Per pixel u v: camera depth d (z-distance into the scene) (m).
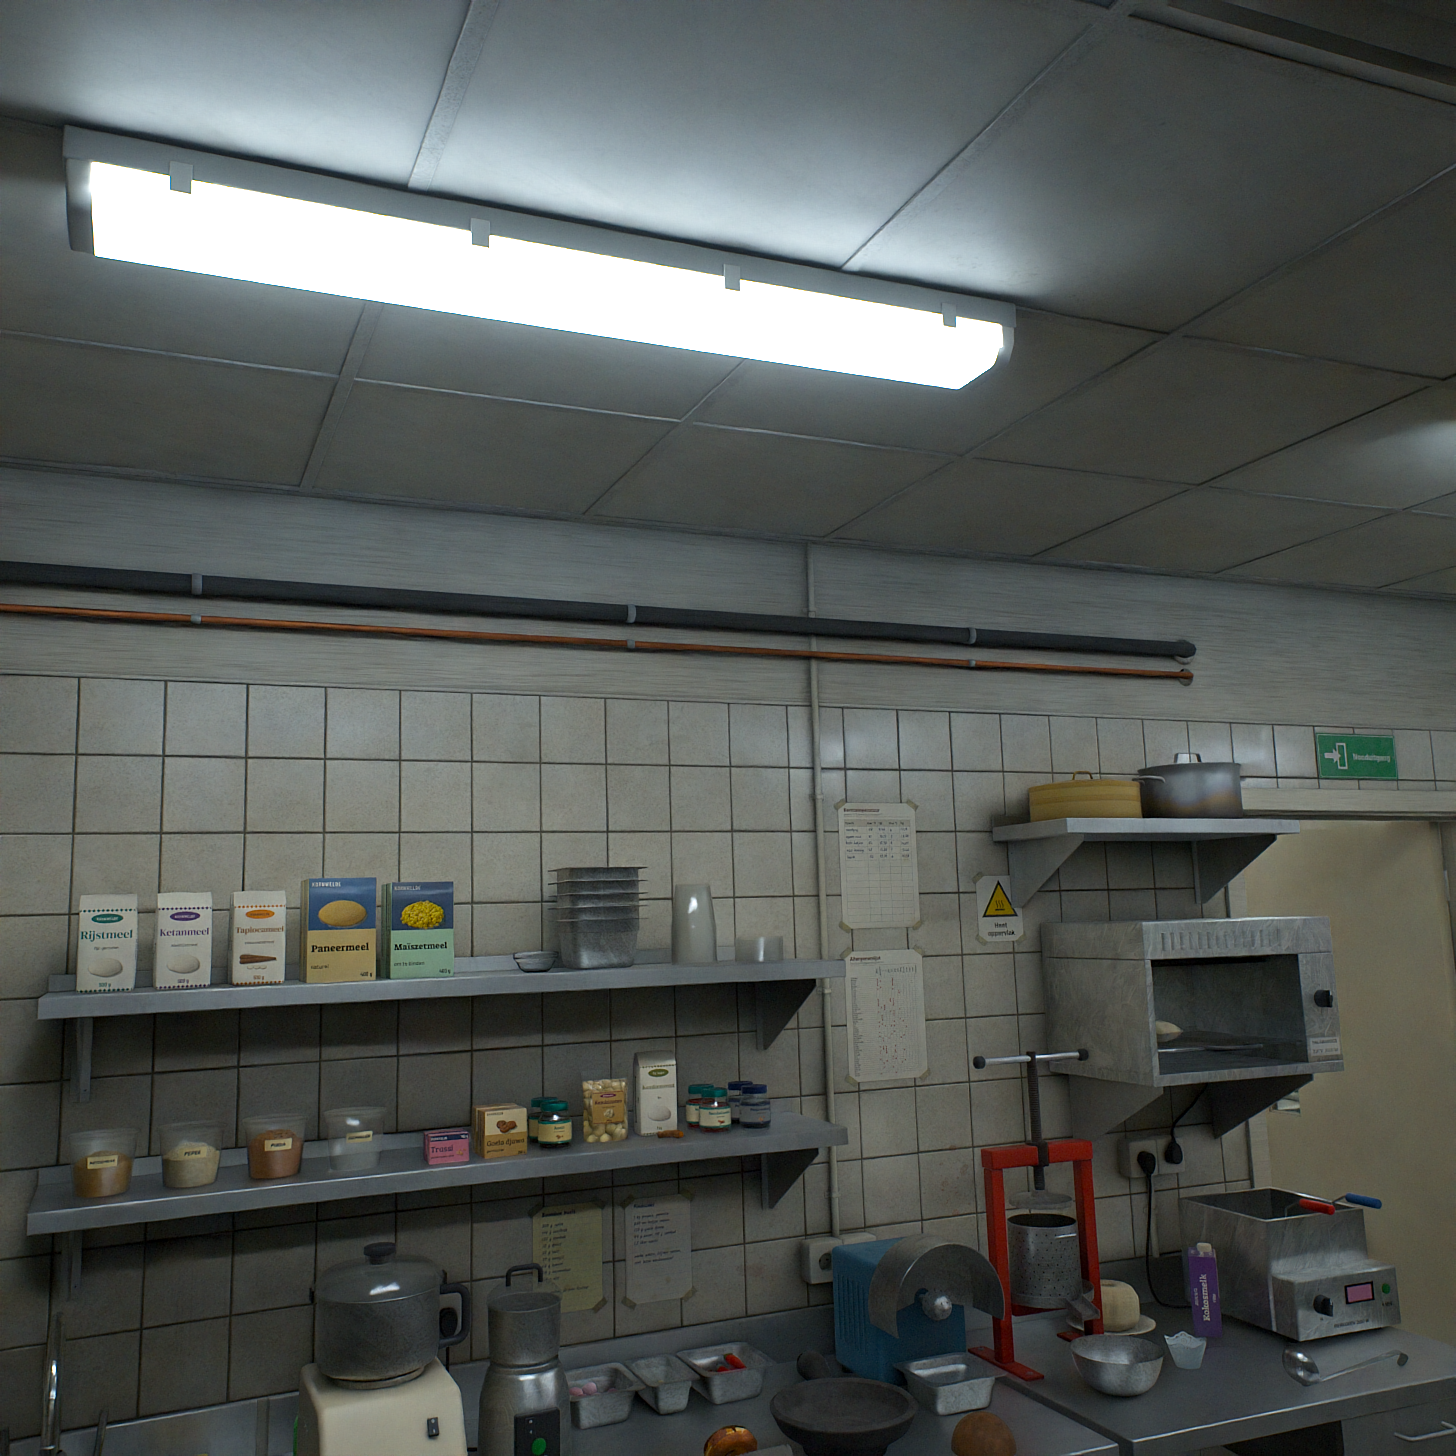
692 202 1.742
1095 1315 2.867
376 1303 2.246
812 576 3.283
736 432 2.548
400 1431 2.174
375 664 2.861
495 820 2.909
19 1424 2.429
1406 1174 4.223
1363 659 4.003
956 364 2.030
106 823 2.612
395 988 2.487
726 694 3.174
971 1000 3.313
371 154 1.619
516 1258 2.801
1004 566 3.542
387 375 2.254
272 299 1.979
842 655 3.262
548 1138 2.639
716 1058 3.032
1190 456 2.780
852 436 2.603
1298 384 2.418
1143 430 2.619
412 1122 2.756
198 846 2.670
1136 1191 3.423
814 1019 3.140
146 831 2.638
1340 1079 4.453
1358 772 3.918
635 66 1.467
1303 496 3.077
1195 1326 3.098
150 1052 2.588
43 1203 2.313
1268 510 3.176
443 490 2.847
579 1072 2.905
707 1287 2.951
